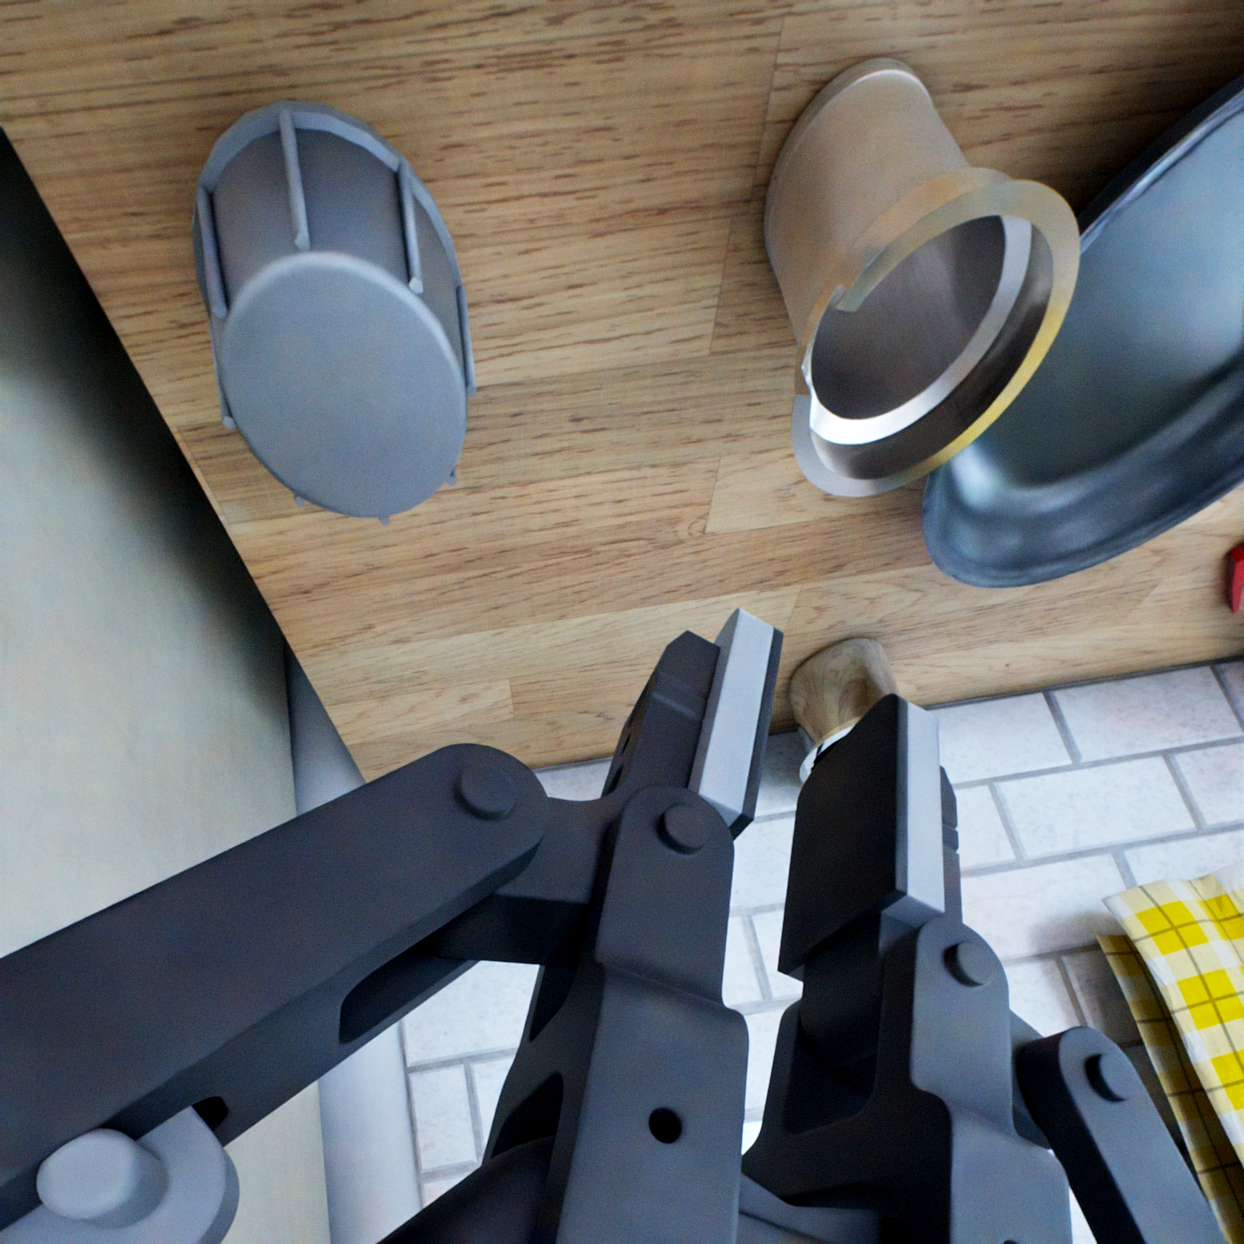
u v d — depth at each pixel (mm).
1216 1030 405
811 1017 81
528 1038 70
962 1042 64
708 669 83
